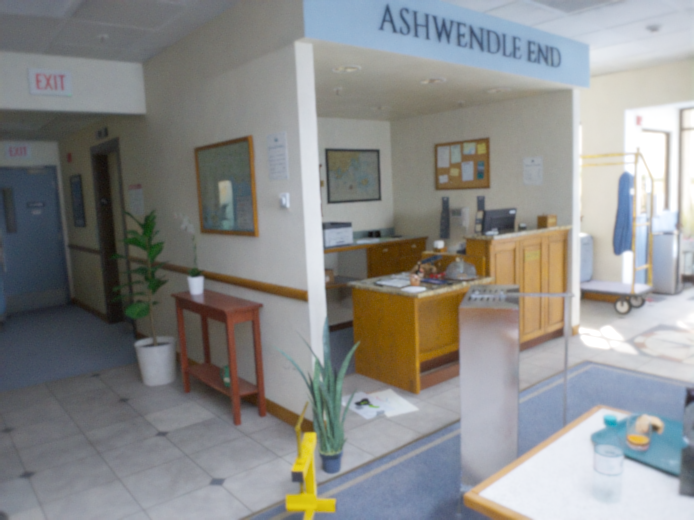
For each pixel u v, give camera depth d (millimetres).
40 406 4027
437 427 3400
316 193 3188
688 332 5144
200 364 4266
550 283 5019
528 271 4767
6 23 3512
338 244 5858
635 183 5634
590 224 6687
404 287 4094
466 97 5204
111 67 4694
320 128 6165
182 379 4211
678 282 6881
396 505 2570
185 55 4131
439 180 6298
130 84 4810
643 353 4603
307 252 3180
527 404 3677
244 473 2938
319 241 3229
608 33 4496
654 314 5903
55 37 3909
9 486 2862
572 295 2146
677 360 4373
